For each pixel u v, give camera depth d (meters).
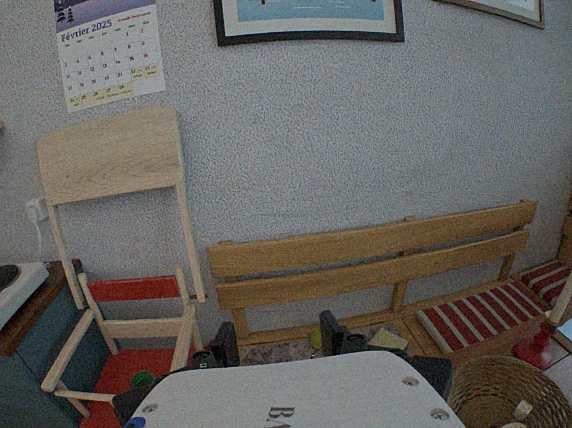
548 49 0.642
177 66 0.624
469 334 0.759
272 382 0.082
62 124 0.640
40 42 0.539
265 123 0.704
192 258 0.699
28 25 0.512
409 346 0.818
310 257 0.814
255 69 0.647
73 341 0.592
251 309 0.938
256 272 0.818
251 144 0.722
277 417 0.062
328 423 0.057
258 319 0.959
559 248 1.024
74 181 0.630
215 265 0.797
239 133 0.708
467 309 0.863
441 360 0.099
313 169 0.764
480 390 0.367
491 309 0.832
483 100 0.714
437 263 0.880
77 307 0.710
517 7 0.577
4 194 0.690
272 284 0.840
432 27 0.621
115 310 0.898
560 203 0.916
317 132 0.724
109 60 0.592
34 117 0.618
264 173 0.756
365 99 0.697
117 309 0.897
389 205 0.829
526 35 0.624
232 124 0.697
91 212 0.750
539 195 0.882
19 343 0.472
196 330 0.759
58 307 0.661
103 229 0.775
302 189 0.784
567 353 0.366
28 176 0.681
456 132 0.751
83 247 0.791
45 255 0.789
